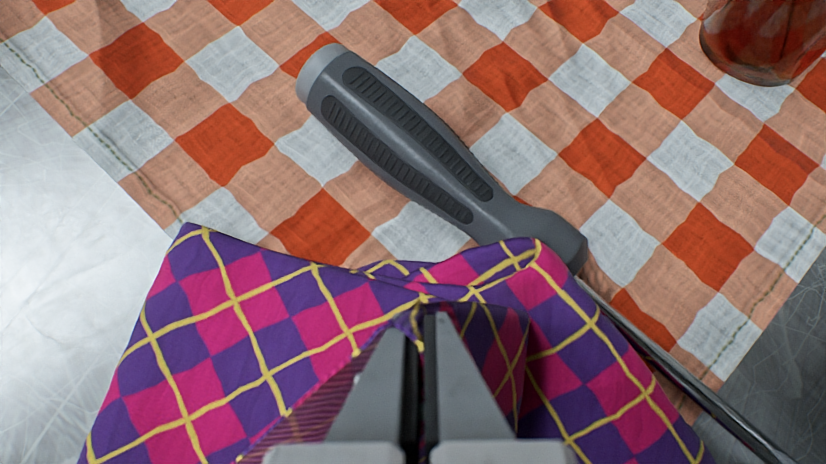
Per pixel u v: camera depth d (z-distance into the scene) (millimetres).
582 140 233
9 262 196
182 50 231
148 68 226
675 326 209
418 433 98
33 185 206
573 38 251
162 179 211
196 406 180
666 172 232
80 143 213
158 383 180
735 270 219
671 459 178
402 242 211
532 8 255
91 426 180
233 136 219
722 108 244
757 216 229
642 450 178
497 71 242
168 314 187
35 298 193
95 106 218
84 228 203
